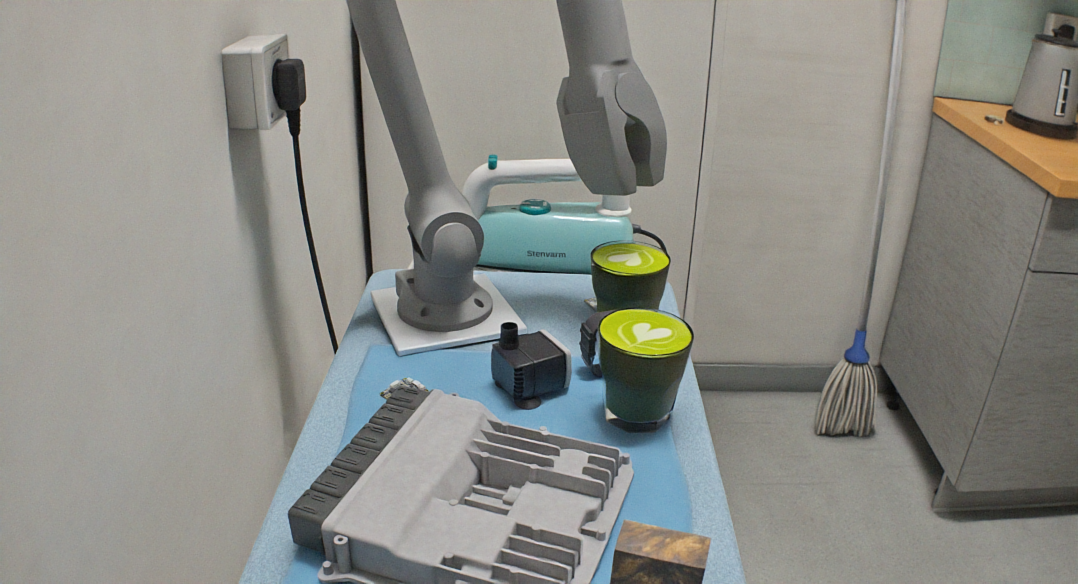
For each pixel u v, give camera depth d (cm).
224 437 74.7
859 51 190.6
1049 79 163.1
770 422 223.0
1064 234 146.3
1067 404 165.7
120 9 51.2
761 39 190.3
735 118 199.9
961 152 180.9
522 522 58.2
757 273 219.9
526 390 75.9
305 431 72.8
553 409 76.7
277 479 90.8
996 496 186.8
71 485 47.6
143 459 58.0
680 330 72.6
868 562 174.4
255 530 83.0
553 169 102.7
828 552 177.7
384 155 125.5
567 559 56.0
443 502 59.6
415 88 77.6
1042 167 145.3
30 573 42.3
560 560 56.3
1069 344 158.3
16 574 40.9
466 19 115.5
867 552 177.2
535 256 104.9
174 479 63.4
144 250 57.8
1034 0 181.0
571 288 99.3
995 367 163.7
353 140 123.1
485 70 119.0
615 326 72.9
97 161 50.2
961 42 187.4
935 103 193.2
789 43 190.5
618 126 78.3
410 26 116.0
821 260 217.6
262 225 84.3
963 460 175.6
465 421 67.8
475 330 87.5
